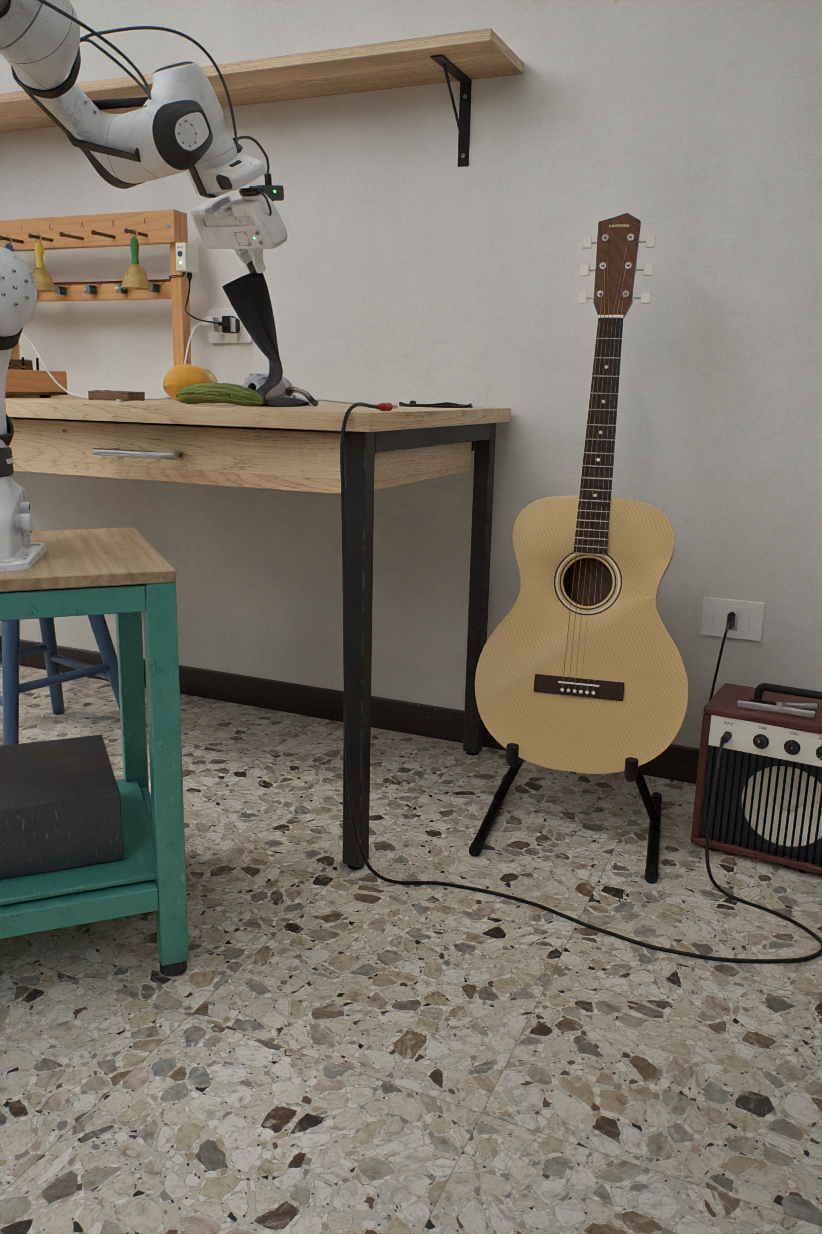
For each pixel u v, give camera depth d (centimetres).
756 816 166.8
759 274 178.7
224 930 144.1
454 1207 96.2
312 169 210.2
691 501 192.0
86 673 207.7
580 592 178.5
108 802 130.7
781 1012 127.8
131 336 238.4
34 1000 126.9
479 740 214.4
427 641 222.2
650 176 182.9
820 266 174.4
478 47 174.4
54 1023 122.4
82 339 244.6
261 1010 125.9
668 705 165.1
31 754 144.1
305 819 181.6
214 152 148.2
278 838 173.7
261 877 159.8
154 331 235.3
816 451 180.9
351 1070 115.2
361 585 150.8
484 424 193.7
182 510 242.8
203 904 151.2
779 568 187.8
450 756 214.3
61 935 141.9
